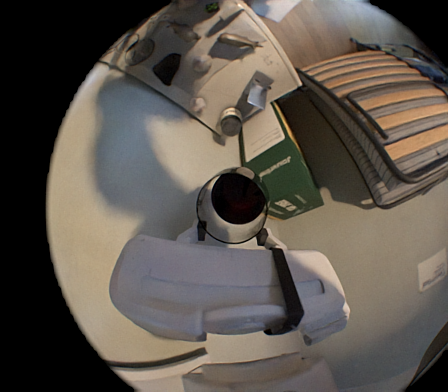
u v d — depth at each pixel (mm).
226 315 55
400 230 430
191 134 388
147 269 63
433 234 317
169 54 138
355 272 498
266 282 94
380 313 368
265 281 94
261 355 284
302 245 659
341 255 552
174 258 81
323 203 592
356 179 594
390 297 370
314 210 672
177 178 305
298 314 68
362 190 568
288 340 432
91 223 89
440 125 144
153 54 112
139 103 197
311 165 739
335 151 682
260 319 63
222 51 209
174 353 118
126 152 176
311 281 108
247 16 106
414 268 343
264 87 358
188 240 110
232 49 211
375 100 289
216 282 80
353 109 329
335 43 486
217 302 70
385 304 371
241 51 224
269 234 162
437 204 323
